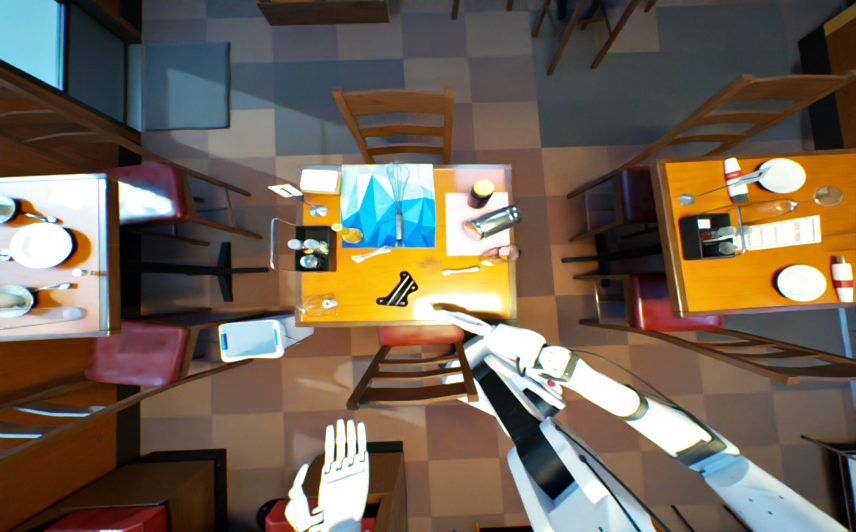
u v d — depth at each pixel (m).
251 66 1.479
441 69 1.487
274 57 1.484
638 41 1.508
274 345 1.190
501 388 0.772
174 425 1.354
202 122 1.446
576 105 1.481
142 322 0.944
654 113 1.482
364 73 1.482
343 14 1.447
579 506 0.384
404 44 1.495
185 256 1.409
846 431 1.380
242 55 1.483
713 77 1.498
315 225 0.618
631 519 0.317
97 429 1.187
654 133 1.474
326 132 1.459
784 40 1.516
